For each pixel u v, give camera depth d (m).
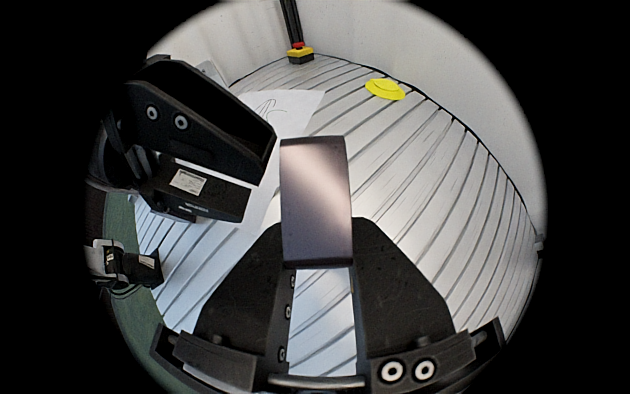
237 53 0.310
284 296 0.063
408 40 0.173
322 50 0.383
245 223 0.241
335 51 0.361
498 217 0.180
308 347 0.178
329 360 0.168
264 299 0.053
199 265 0.232
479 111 0.183
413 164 0.235
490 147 0.212
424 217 0.209
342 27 0.245
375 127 0.265
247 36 0.269
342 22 0.225
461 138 0.252
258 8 0.172
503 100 0.095
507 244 0.160
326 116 0.285
